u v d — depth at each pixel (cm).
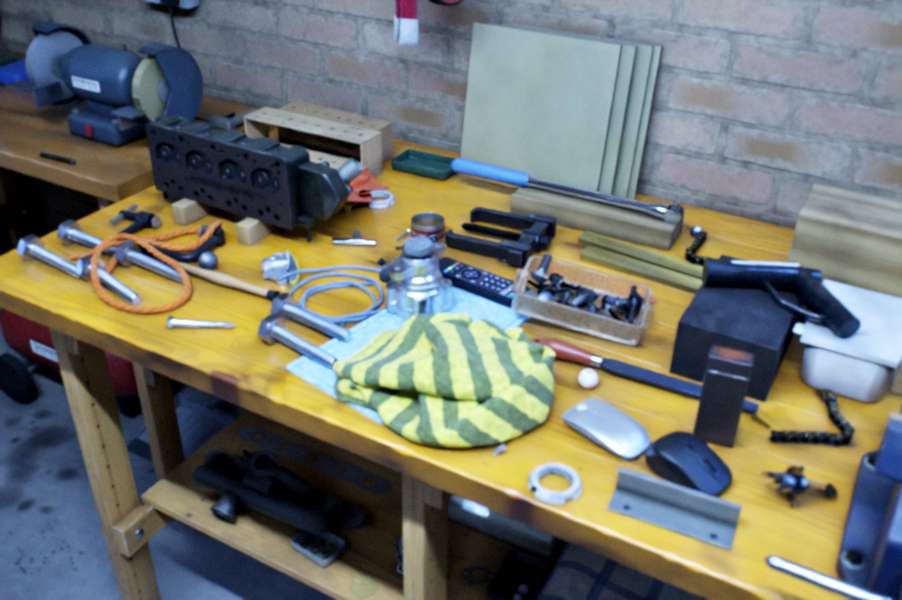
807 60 145.8
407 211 162.3
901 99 141.5
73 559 202.5
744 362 100.6
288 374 118.0
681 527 94.8
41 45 188.7
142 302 133.1
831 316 113.1
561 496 97.5
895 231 124.9
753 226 159.5
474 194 169.4
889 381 119.1
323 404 112.5
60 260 139.8
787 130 152.6
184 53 180.7
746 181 160.1
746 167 159.1
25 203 268.9
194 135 148.4
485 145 175.5
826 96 147.0
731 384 102.3
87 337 129.4
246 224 148.4
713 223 160.3
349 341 124.3
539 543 157.8
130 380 230.5
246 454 161.6
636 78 159.1
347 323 129.1
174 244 149.4
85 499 219.1
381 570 155.6
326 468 177.8
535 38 163.5
